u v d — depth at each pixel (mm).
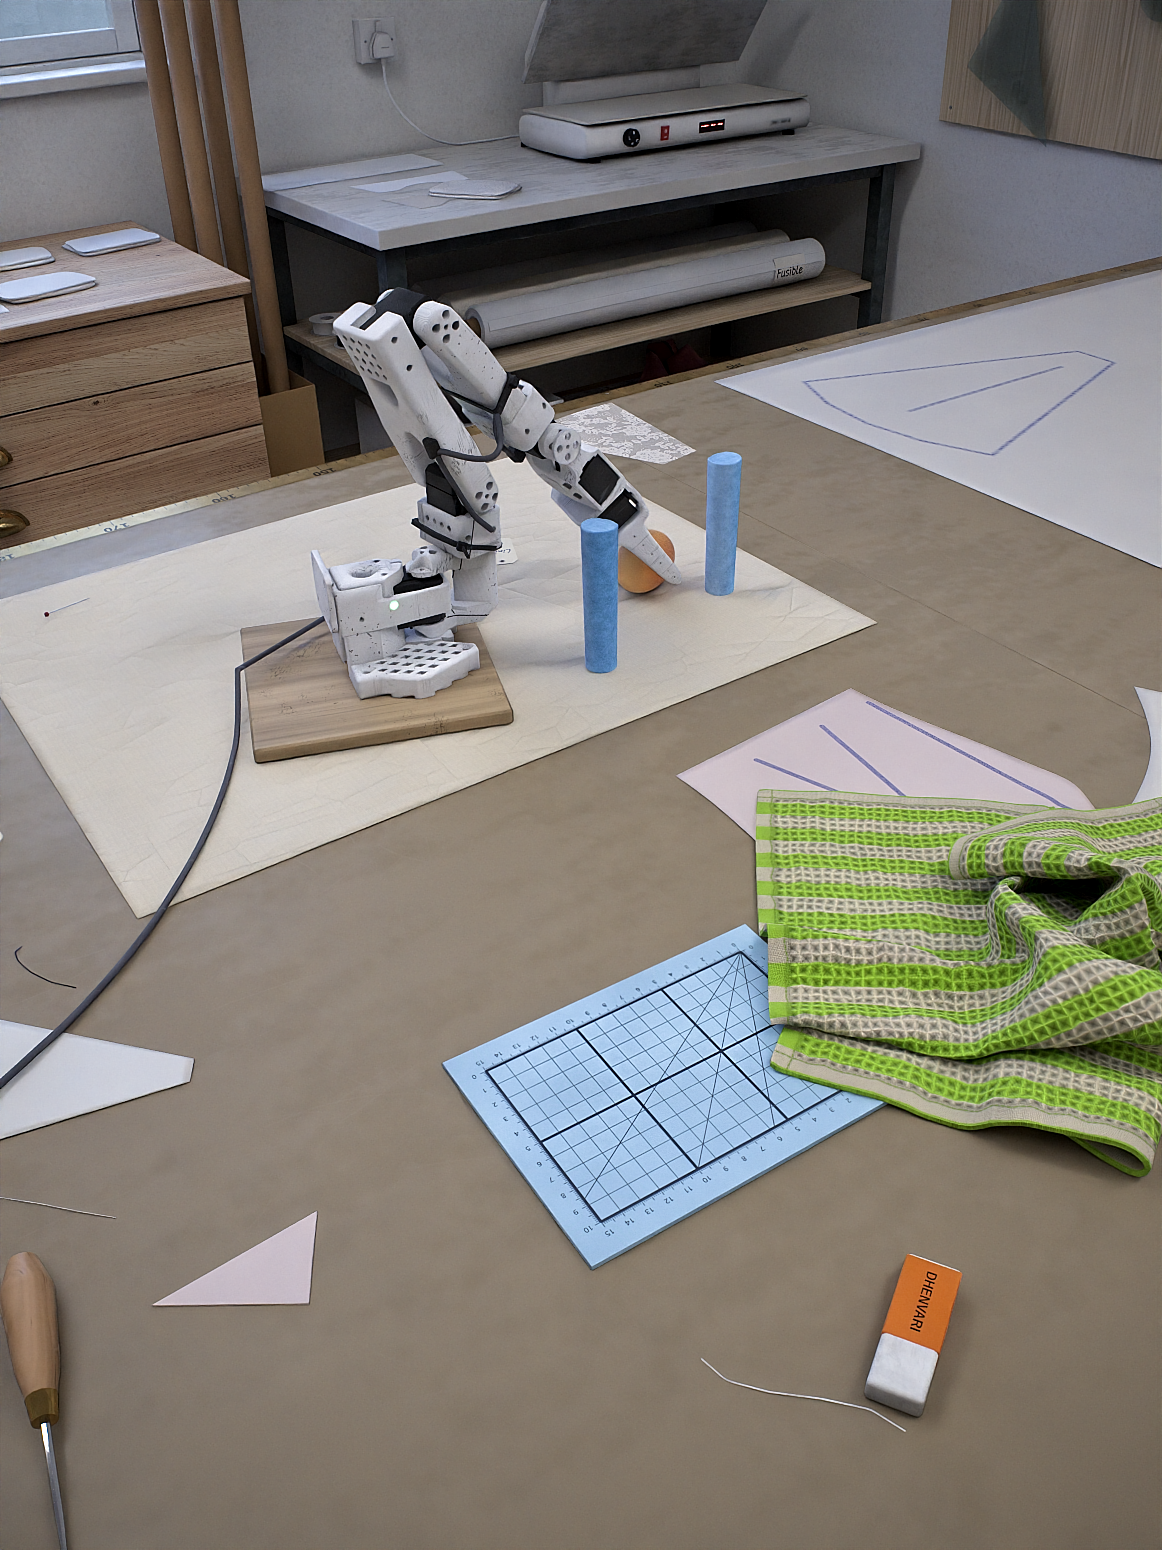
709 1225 553
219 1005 666
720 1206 561
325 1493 463
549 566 1062
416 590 884
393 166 2729
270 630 962
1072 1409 482
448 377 840
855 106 3014
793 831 767
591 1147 584
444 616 904
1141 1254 535
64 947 703
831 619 980
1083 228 2642
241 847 770
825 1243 545
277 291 2805
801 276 3015
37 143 2476
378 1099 614
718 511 973
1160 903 654
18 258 2345
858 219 3128
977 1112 590
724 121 2830
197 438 2296
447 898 731
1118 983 589
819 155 2757
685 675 918
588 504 934
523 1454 474
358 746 851
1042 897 684
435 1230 554
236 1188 573
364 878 746
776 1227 552
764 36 3165
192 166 2393
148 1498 462
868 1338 509
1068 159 2615
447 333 780
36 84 2405
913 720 866
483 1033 647
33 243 2490
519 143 2938
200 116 2362
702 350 3648
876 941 654
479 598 918
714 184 2616
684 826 780
